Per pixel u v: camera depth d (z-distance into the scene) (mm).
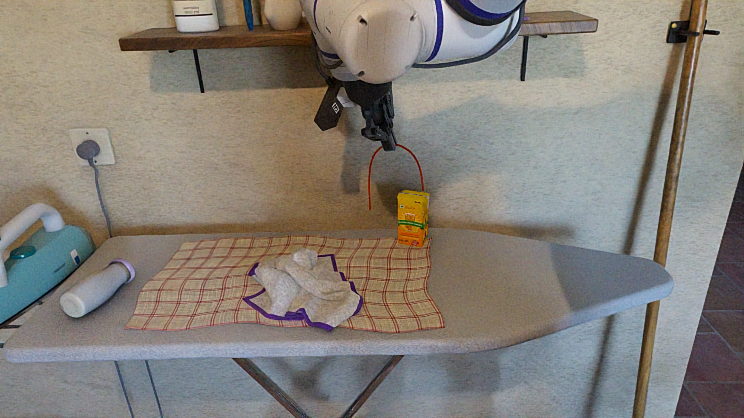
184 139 1166
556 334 1365
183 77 1107
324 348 827
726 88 1089
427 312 879
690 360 2000
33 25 1073
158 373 1457
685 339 1359
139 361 1440
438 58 684
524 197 1203
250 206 1232
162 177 1206
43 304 956
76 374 1465
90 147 1138
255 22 1057
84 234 1116
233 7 1046
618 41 1054
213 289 969
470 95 1107
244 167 1190
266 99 1122
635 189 1188
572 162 1164
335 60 770
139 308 925
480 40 673
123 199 1233
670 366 1397
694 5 996
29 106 1144
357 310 879
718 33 973
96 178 1178
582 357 1394
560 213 1218
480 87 1099
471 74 1088
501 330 833
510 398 1462
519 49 1065
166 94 1124
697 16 995
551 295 911
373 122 856
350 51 602
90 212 1250
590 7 1029
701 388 1876
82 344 849
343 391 1469
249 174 1197
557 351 1388
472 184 1193
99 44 1084
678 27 1034
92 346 845
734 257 2620
